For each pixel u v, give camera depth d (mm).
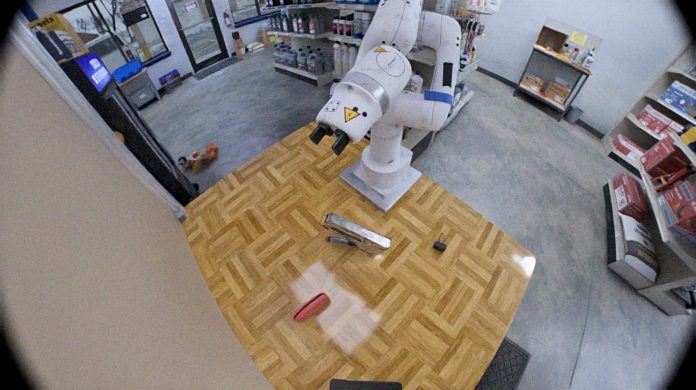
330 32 2168
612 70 1502
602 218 1258
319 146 755
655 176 876
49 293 83
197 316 306
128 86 2734
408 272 477
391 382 320
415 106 405
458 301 422
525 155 1787
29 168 108
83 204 179
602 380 561
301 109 2284
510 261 466
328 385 325
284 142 778
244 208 600
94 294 130
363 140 768
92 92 451
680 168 694
